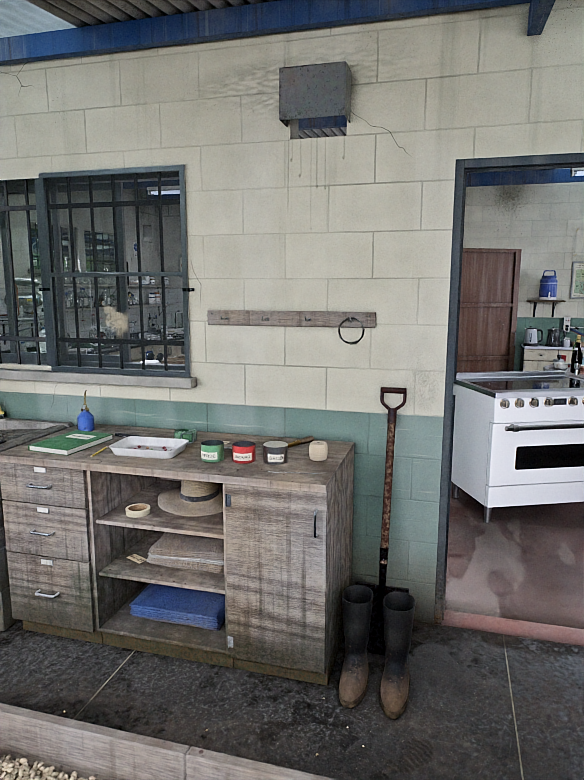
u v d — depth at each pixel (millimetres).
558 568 3290
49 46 2668
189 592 2703
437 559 2689
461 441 4147
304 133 4871
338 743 2021
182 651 2473
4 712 955
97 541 2478
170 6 2436
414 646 2570
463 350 7275
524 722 2120
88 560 2454
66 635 2629
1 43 2730
